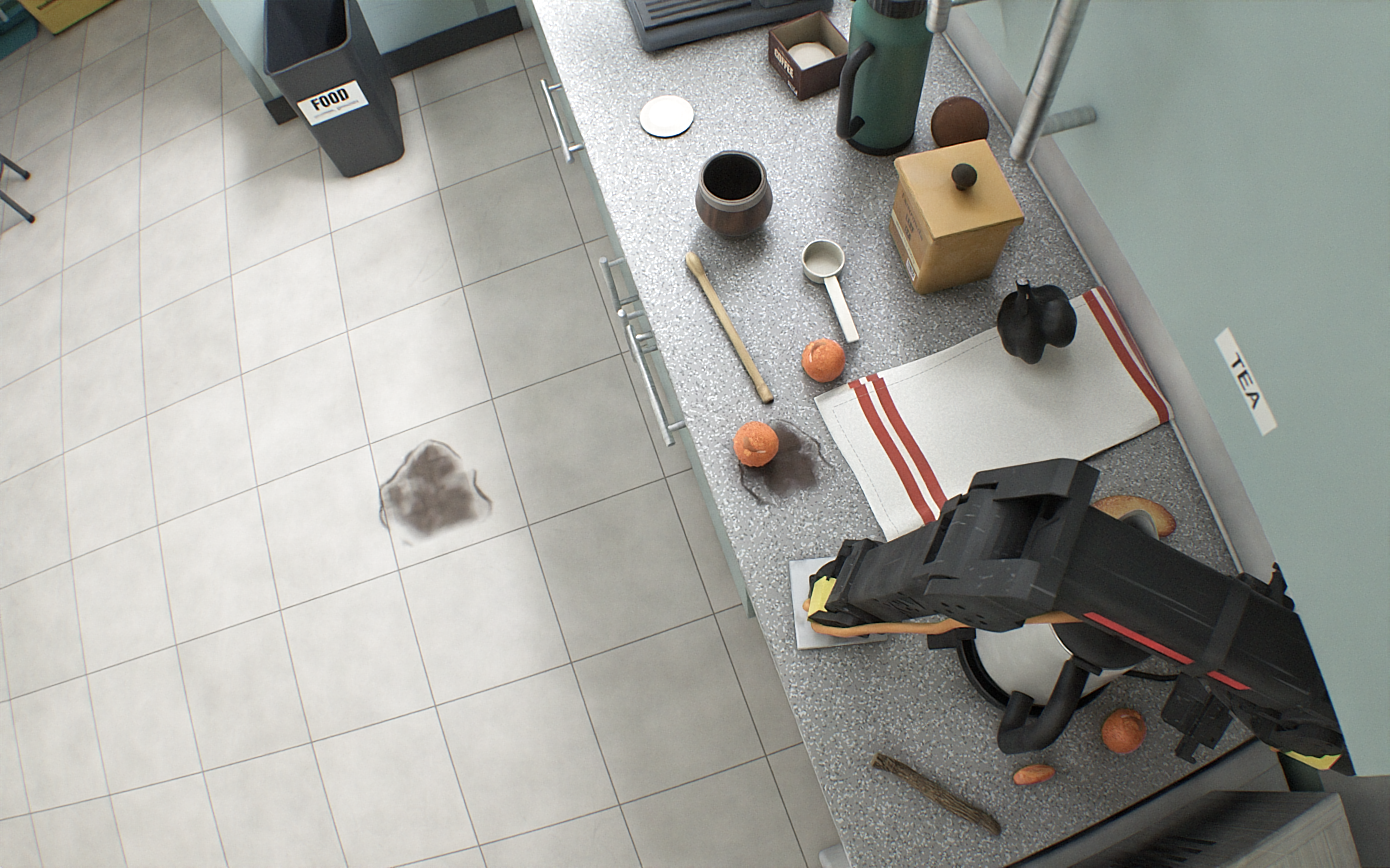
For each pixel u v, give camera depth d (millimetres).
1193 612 459
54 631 1853
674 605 1818
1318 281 297
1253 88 293
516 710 1760
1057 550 463
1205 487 922
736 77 1149
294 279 2139
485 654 1802
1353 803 741
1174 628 456
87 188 2325
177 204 2262
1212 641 451
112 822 1687
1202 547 904
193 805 1703
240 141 2320
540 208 2158
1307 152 277
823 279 1018
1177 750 643
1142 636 474
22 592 1891
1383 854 691
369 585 1863
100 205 2294
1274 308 330
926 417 972
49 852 1657
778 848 1640
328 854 1664
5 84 2572
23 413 2070
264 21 1866
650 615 1813
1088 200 978
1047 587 456
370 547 1892
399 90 2330
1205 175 346
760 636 1787
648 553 1857
